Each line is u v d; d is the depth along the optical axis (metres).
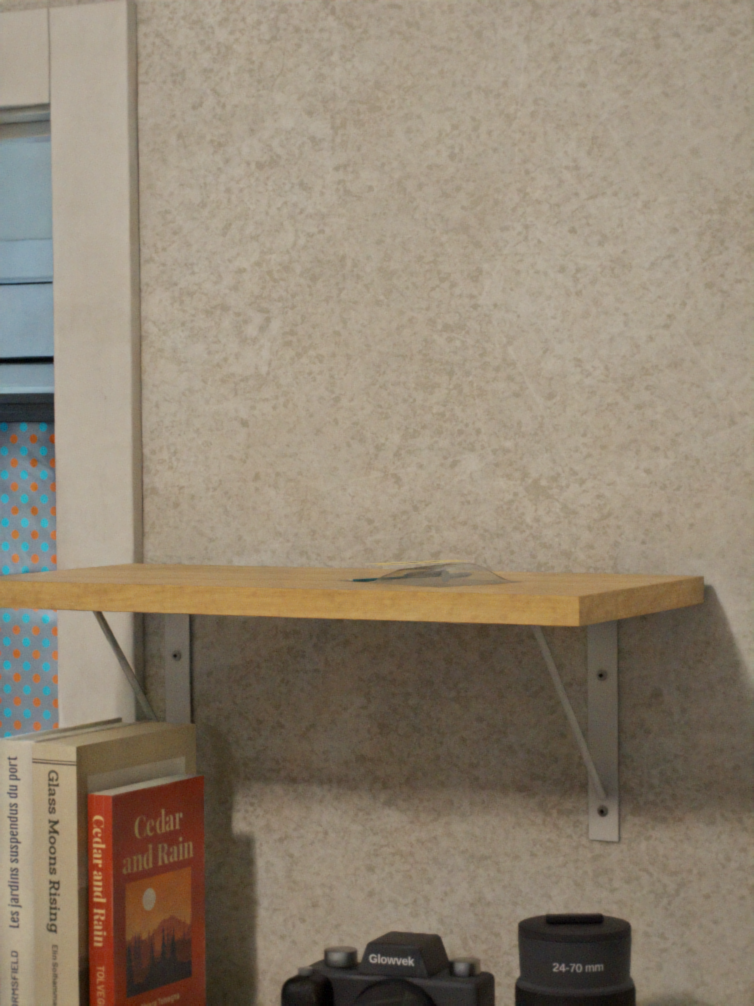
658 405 1.694
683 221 1.681
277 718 1.849
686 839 1.694
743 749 1.672
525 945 1.587
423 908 1.794
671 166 1.684
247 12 1.844
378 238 1.796
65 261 1.913
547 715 1.741
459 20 1.759
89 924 1.710
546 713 1.742
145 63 1.889
